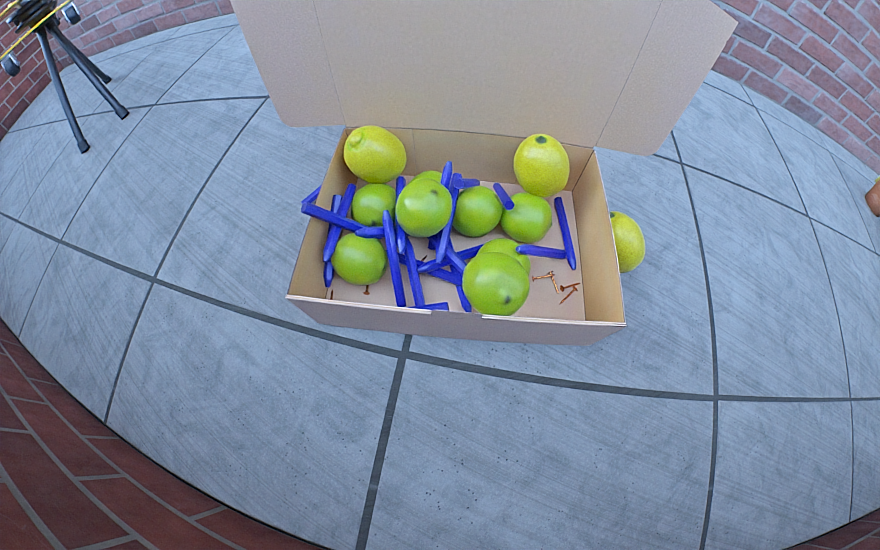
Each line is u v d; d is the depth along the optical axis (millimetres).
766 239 475
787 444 311
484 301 291
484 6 247
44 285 375
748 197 519
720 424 335
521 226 396
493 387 363
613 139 378
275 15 247
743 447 317
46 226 442
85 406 299
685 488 303
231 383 347
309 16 255
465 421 346
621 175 513
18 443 122
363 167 368
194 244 429
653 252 449
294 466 312
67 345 334
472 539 286
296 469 310
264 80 321
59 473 138
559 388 364
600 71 294
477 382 365
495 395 359
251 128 543
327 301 296
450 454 329
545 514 299
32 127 676
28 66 705
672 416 346
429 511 300
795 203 533
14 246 411
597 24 246
